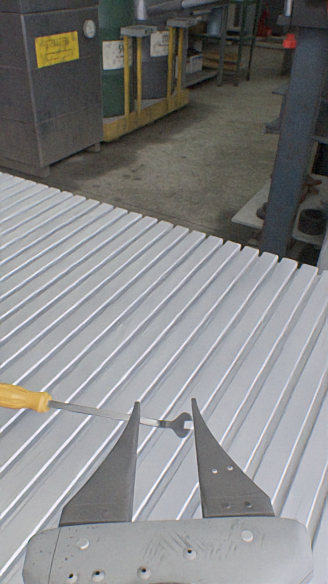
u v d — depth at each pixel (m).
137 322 0.587
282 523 0.225
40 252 0.716
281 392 0.499
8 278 0.670
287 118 1.259
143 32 3.016
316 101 1.199
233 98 4.543
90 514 0.246
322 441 0.449
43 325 0.577
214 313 0.624
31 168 2.857
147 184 2.804
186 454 0.435
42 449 0.434
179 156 3.204
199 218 2.461
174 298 0.629
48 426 0.464
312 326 0.589
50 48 2.514
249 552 0.210
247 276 0.677
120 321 0.602
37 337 0.562
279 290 0.652
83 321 0.586
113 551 0.216
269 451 0.439
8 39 2.400
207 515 0.240
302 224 1.489
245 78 5.303
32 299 0.632
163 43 3.610
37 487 0.416
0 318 0.588
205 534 0.221
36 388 0.494
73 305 0.611
